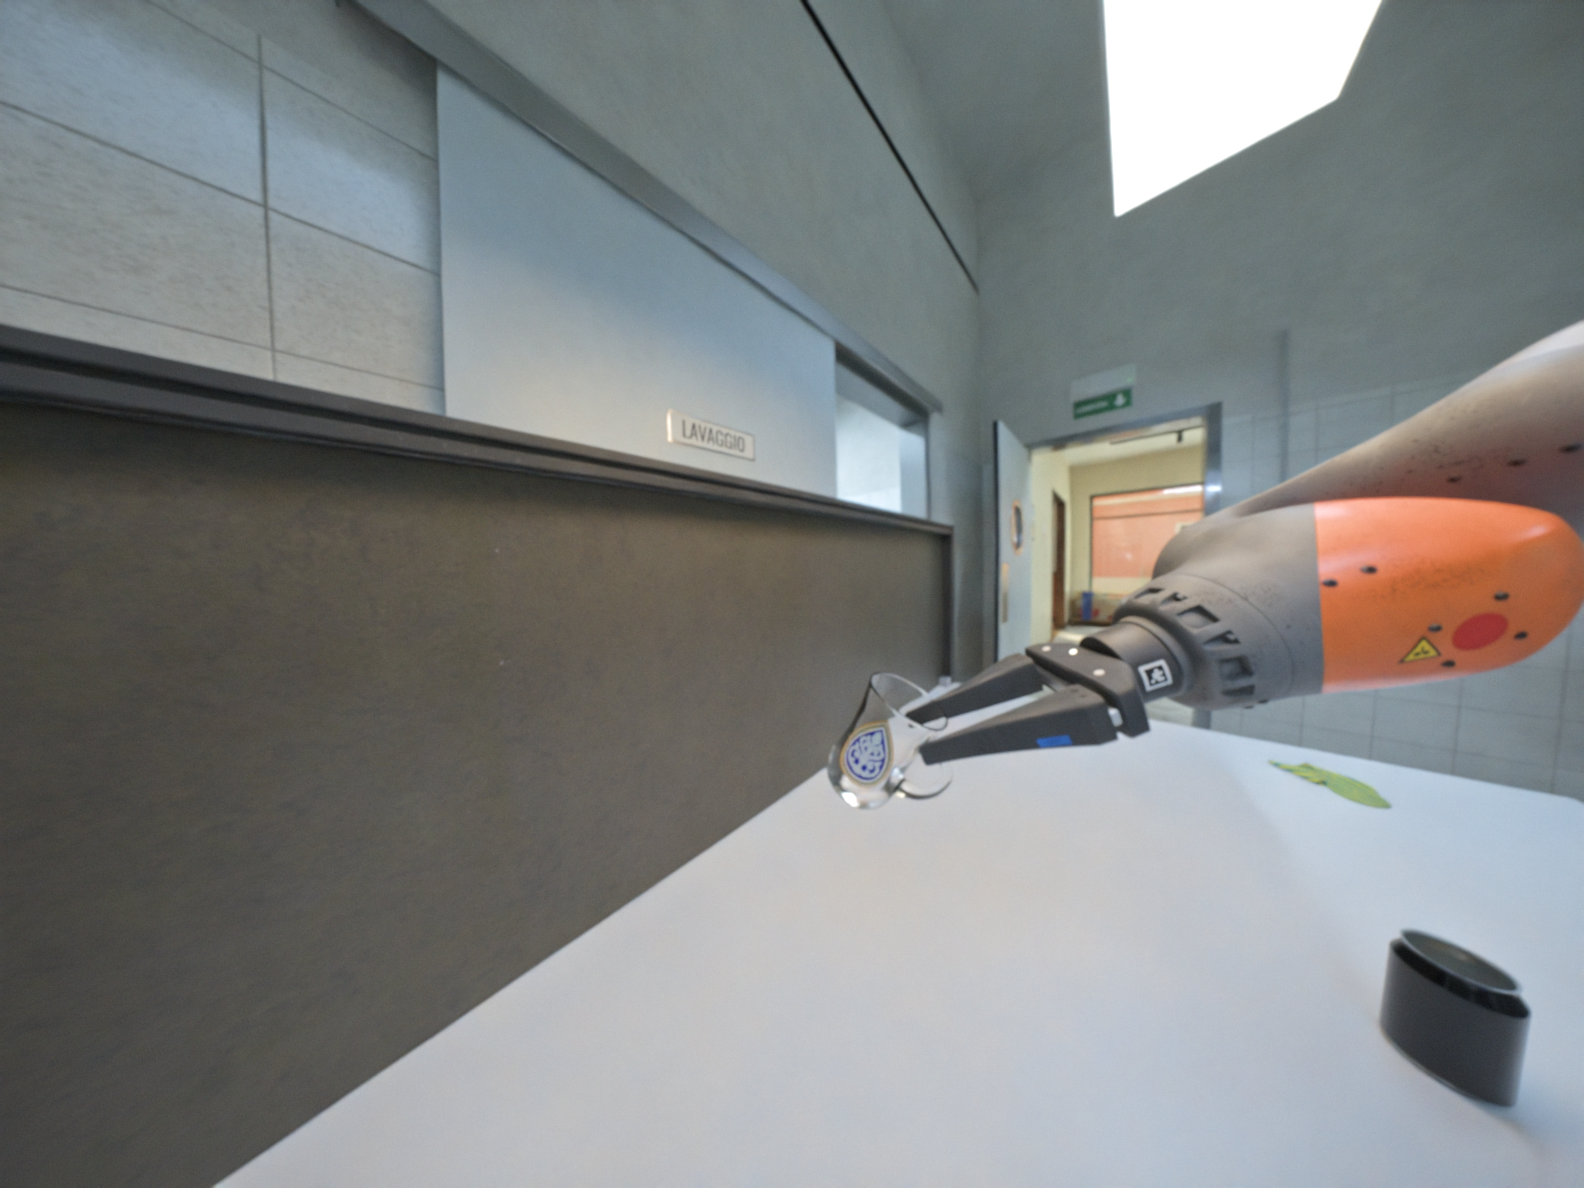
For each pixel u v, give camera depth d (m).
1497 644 0.171
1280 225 1.574
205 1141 0.249
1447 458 0.215
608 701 0.488
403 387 0.531
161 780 0.240
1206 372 1.785
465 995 0.369
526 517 0.414
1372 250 1.406
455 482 0.364
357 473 0.312
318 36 0.452
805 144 1.185
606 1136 0.284
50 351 0.193
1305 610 0.193
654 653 0.539
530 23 0.624
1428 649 0.177
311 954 0.291
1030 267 2.321
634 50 0.763
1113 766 0.818
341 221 0.477
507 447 0.374
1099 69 1.773
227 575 0.261
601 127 0.721
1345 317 1.468
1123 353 2.018
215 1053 0.254
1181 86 1.023
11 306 0.323
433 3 0.531
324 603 0.299
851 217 1.389
